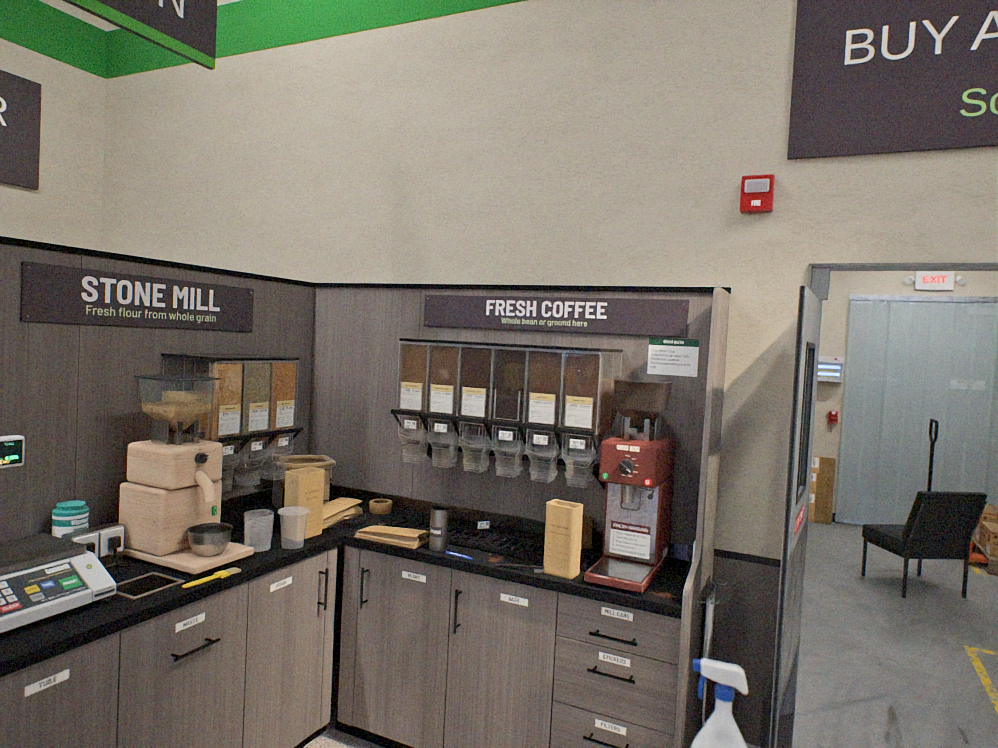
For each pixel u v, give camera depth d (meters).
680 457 2.702
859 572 5.472
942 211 2.362
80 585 1.953
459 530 2.889
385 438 3.317
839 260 2.503
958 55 2.318
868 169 2.459
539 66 3.012
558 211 2.979
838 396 7.073
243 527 2.763
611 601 2.294
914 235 2.399
